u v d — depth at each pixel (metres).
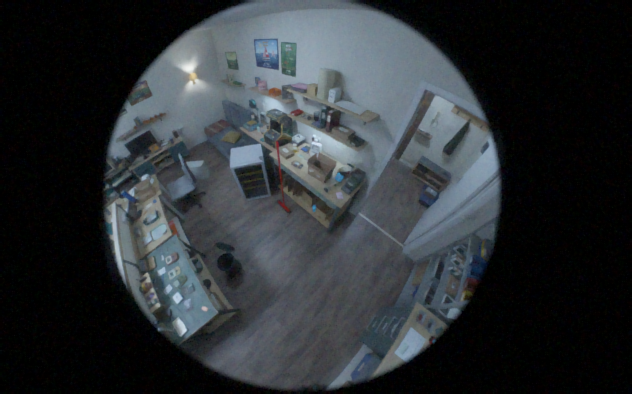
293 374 1.273
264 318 1.659
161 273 1.234
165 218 1.626
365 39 1.042
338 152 2.094
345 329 1.598
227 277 1.935
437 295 1.120
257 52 1.966
